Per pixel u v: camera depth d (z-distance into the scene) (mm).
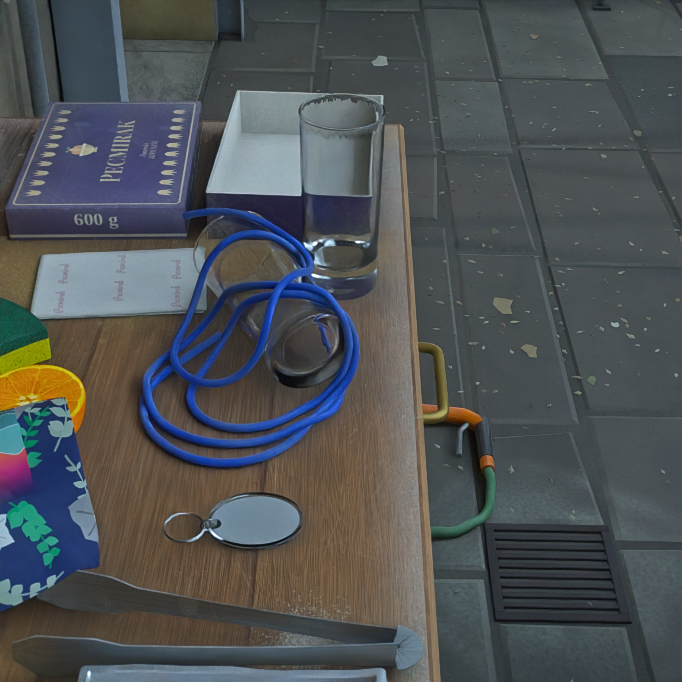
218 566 677
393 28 3684
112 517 709
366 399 809
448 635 1664
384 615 648
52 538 639
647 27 3721
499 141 3009
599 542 1825
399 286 930
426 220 2670
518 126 3090
